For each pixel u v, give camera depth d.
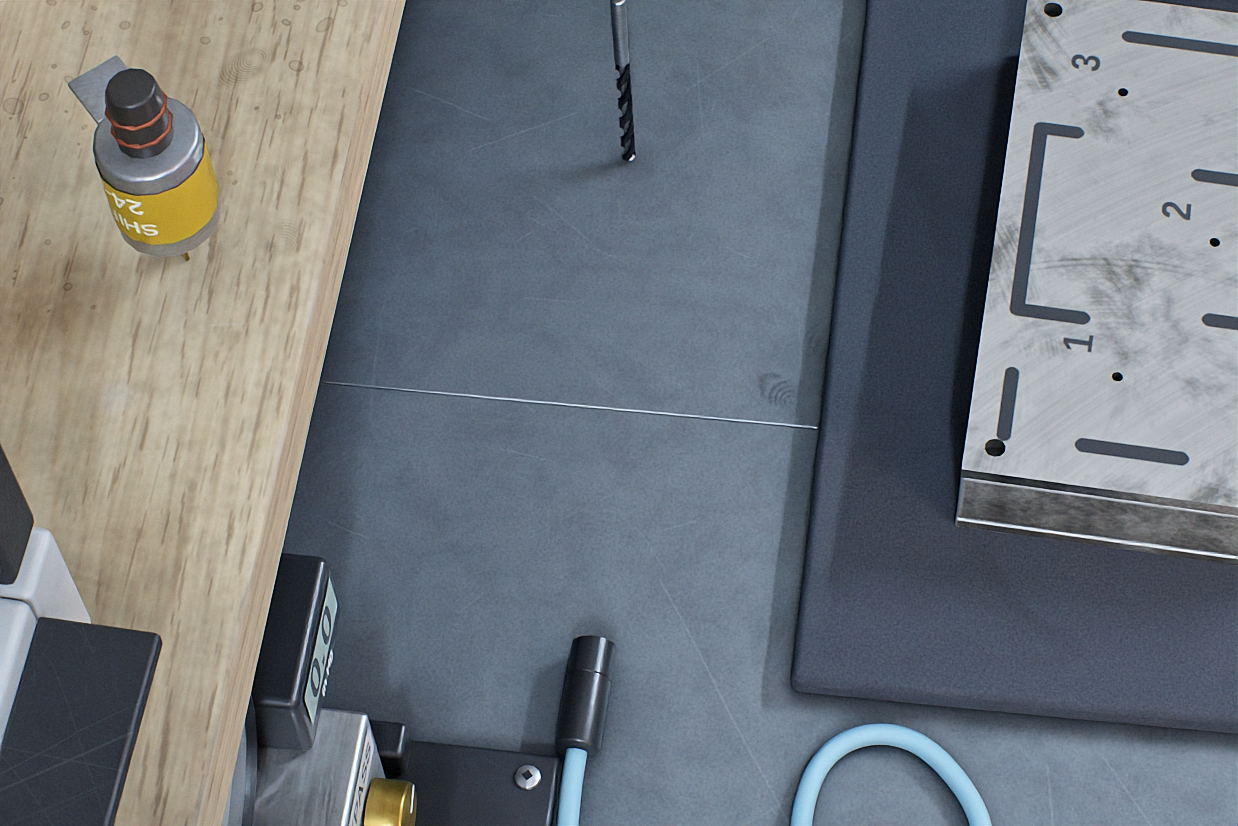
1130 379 0.844
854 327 0.900
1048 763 0.829
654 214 0.939
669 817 0.826
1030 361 0.848
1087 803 0.822
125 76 0.538
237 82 0.608
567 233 0.936
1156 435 0.833
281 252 0.584
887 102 0.946
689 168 0.948
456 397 0.905
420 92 0.970
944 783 0.828
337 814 0.770
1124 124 0.893
